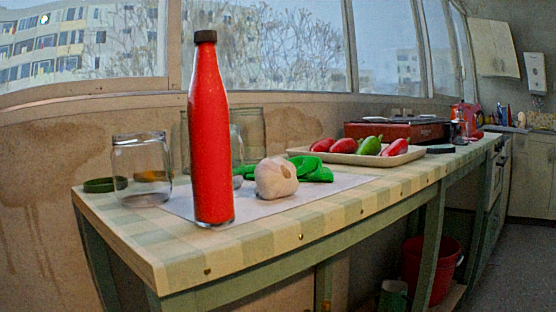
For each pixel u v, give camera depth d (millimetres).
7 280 462
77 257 616
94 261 592
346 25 1272
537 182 1894
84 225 580
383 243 1444
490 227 1393
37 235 547
